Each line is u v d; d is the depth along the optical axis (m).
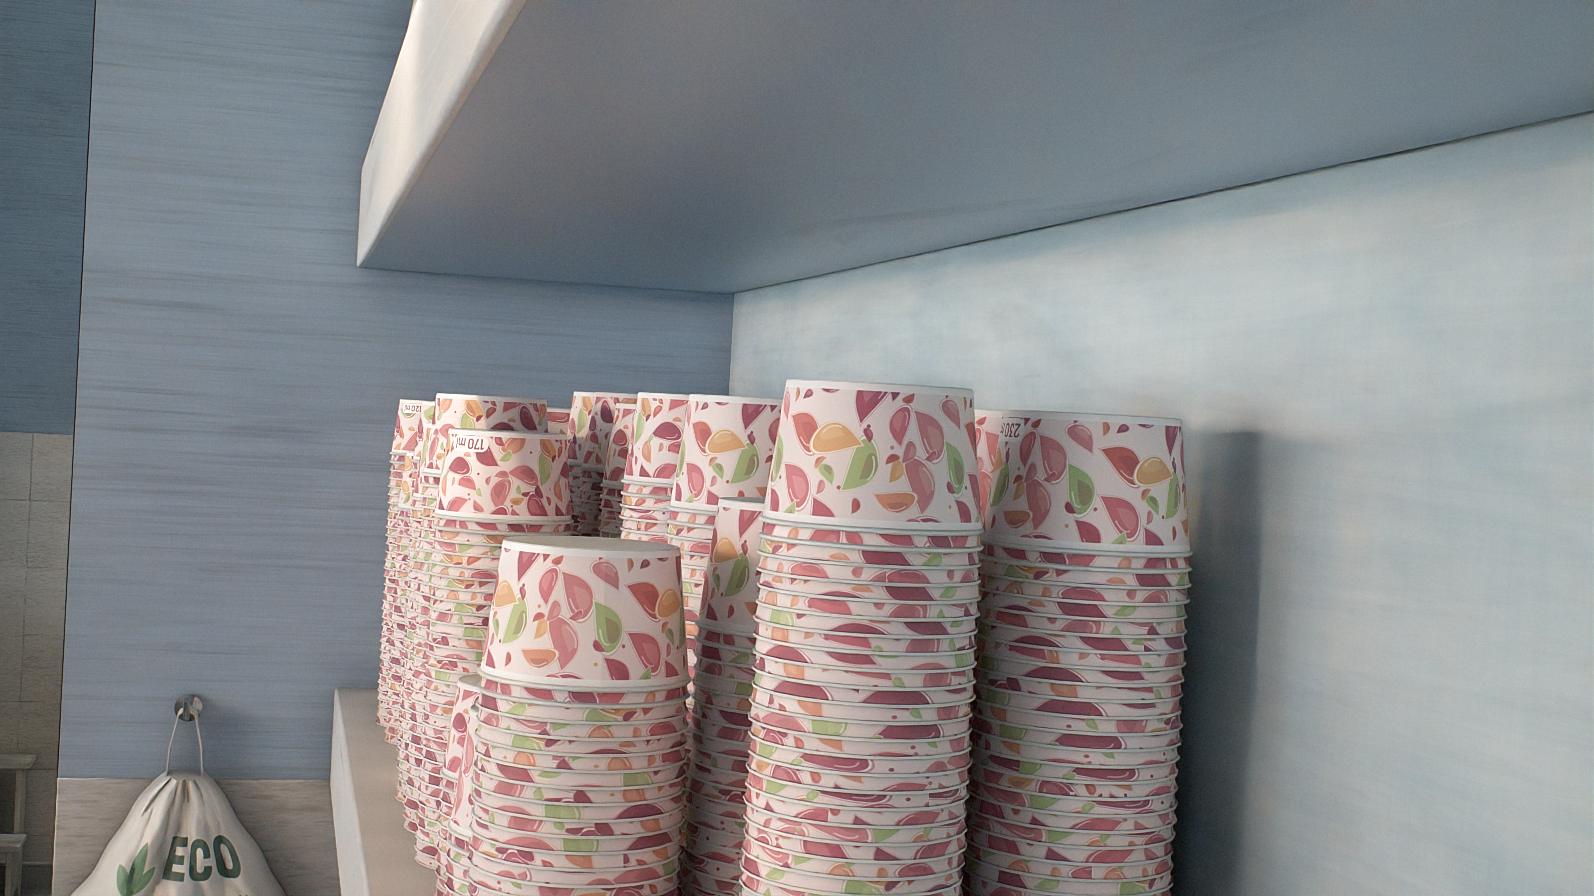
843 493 0.731
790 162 0.841
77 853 1.683
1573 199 0.626
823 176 0.884
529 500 1.080
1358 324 0.748
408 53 1.026
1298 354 0.792
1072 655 0.776
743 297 1.776
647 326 1.795
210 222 1.697
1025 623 0.784
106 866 1.657
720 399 0.917
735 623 0.826
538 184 0.981
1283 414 0.801
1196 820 0.859
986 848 0.794
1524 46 0.519
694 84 0.654
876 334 1.366
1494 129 0.654
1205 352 0.873
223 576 1.710
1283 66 0.565
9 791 6.944
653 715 0.786
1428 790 0.688
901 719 0.731
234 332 1.705
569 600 0.776
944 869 0.747
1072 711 0.776
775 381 1.644
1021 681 0.786
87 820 1.684
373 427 1.737
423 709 1.103
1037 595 0.781
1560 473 0.625
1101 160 0.781
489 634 0.800
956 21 0.528
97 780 1.685
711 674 0.833
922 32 0.545
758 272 1.506
